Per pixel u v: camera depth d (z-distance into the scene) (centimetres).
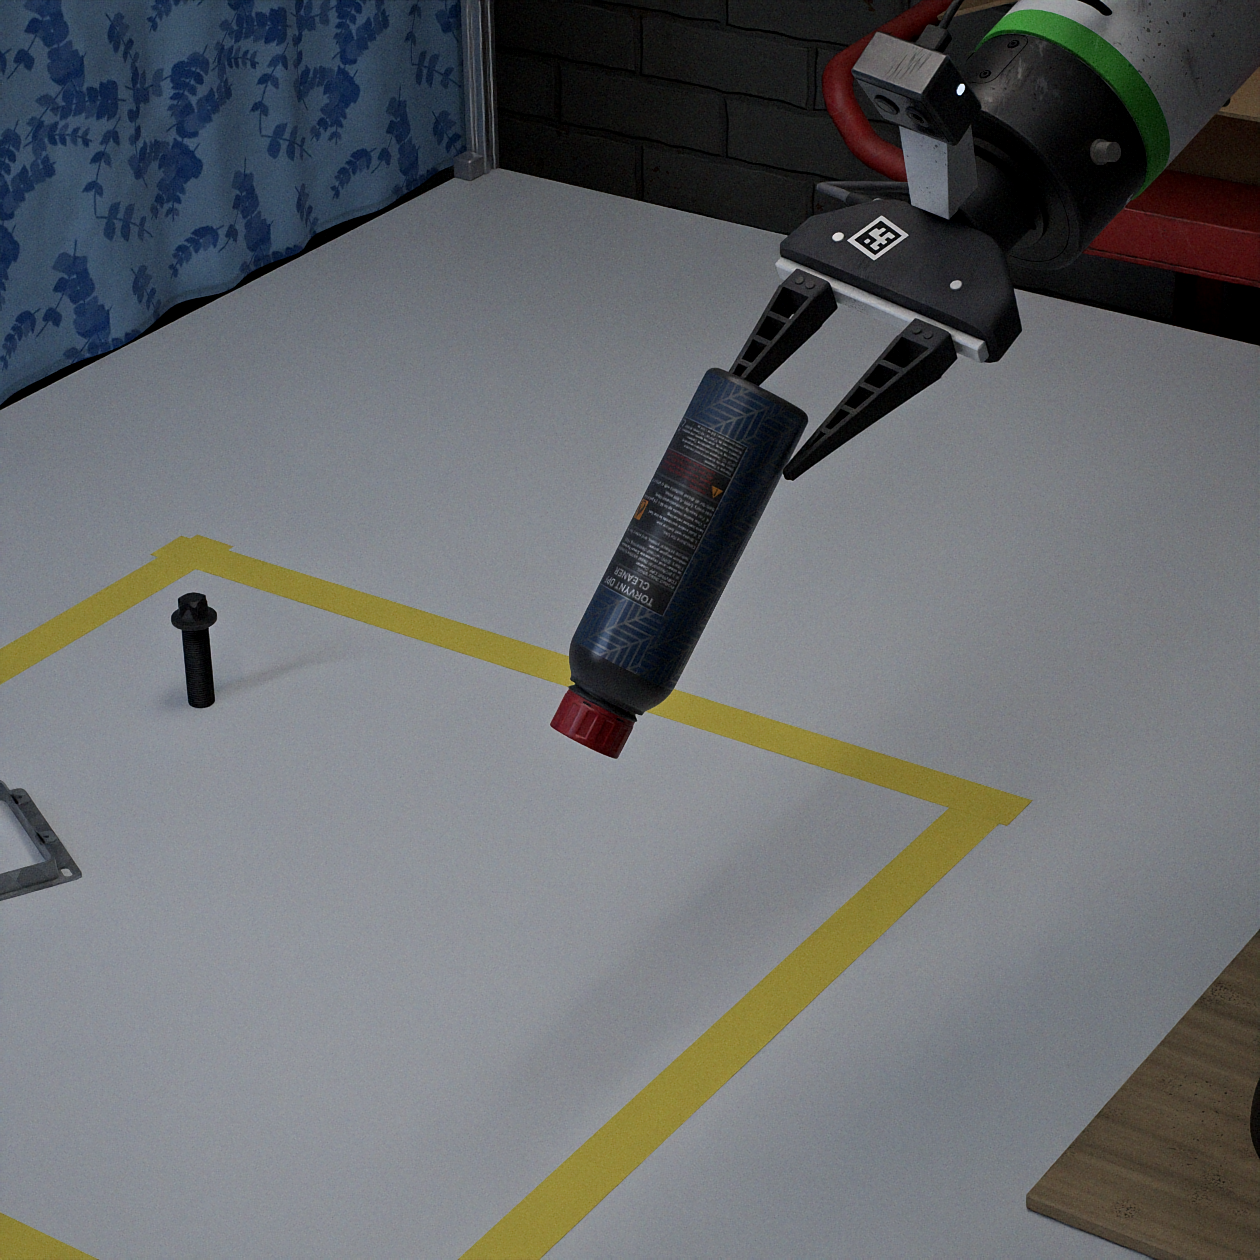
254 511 211.9
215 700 190.2
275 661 194.2
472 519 210.4
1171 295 319.7
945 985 163.8
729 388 139.0
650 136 346.4
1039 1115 154.3
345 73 251.4
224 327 238.5
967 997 162.9
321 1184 150.5
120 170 231.0
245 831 177.5
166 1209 149.0
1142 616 197.7
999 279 142.6
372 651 195.1
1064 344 233.7
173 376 230.9
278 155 246.2
